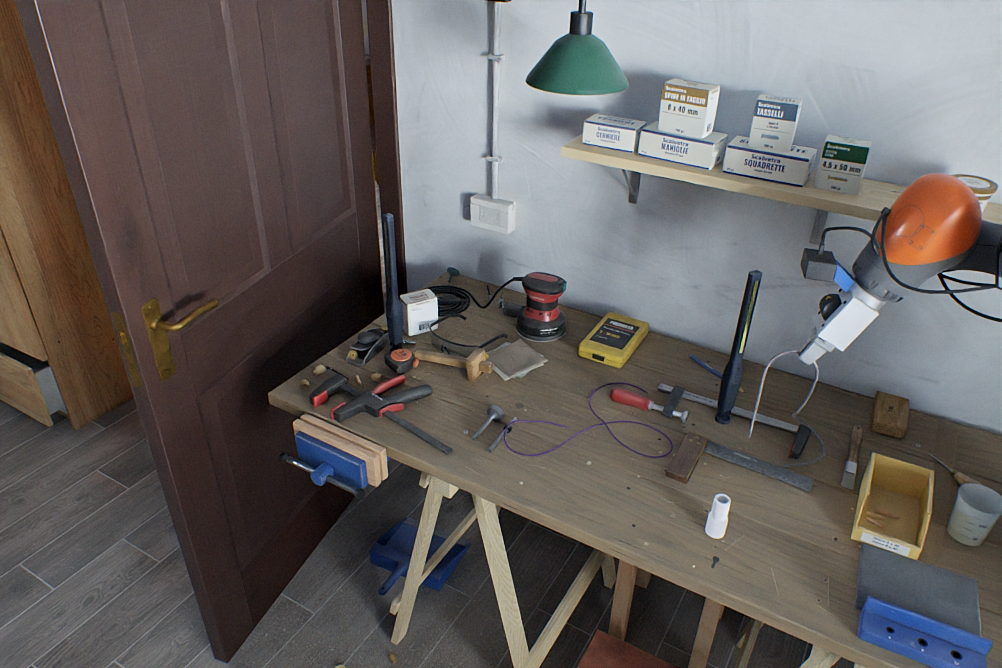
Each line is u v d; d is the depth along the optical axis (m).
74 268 2.528
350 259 2.103
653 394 1.639
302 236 1.864
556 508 1.339
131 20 1.244
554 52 1.338
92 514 2.370
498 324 1.879
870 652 1.100
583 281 1.945
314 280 1.947
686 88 1.467
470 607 2.102
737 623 2.074
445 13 1.796
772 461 1.459
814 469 1.441
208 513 1.719
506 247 2.025
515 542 2.310
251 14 1.514
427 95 1.932
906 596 1.177
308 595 2.125
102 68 1.208
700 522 1.317
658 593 2.156
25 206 2.326
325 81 1.812
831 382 1.719
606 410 1.587
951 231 1.099
